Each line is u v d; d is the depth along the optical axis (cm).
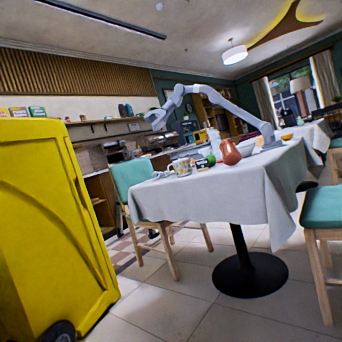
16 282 102.9
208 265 162.9
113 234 297.4
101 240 149.7
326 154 414.5
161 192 115.4
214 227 229.0
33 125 125.0
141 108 461.0
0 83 281.3
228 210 92.3
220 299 125.3
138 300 145.5
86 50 371.3
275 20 463.7
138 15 320.3
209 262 166.5
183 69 591.0
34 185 119.2
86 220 142.5
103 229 298.7
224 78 785.9
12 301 105.8
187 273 160.3
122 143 349.6
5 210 105.7
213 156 116.6
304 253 144.5
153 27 361.0
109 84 408.0
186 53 498.8
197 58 547.0
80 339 125.6
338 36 638.1
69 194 137.5
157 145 414.1
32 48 317.5
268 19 450.0
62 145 139.4
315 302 105.4
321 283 90.1
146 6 306.2
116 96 417.8
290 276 127.4
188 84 609.6
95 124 367.0
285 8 425.2
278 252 153.9
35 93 309.0
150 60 481.0
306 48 690.7
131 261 205.8
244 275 136.6
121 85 428.6
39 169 123.8
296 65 717.1
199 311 120.8
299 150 125.7
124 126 419.8
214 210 97.5
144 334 115.9
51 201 125.8
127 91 437.4
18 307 104.8
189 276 155.9
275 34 513.9
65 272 125.3
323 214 87.2
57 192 130.4
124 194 185.2
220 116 694.8
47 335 107.1
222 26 423.7
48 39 315.9
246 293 122.6
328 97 669.6
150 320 124.6
